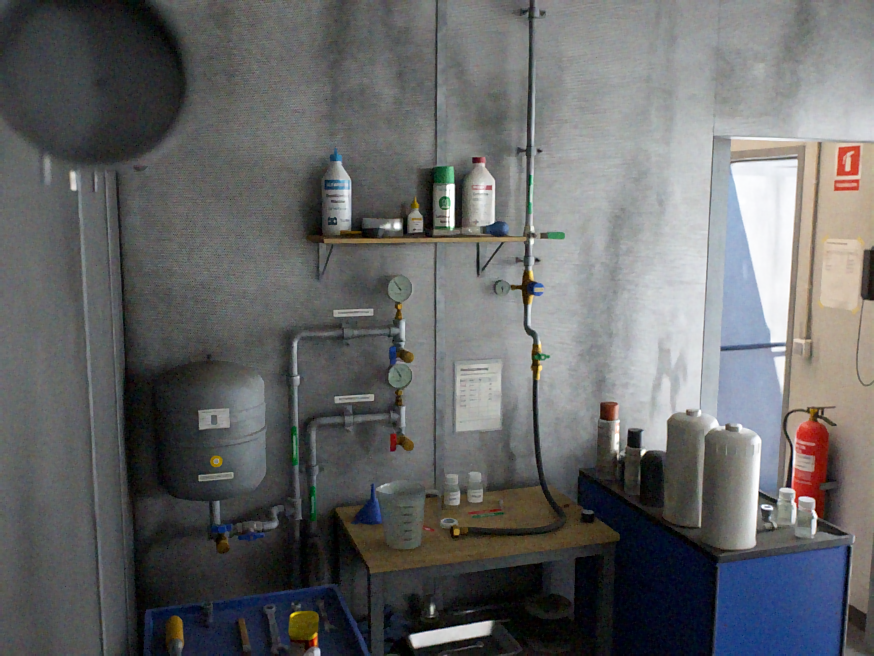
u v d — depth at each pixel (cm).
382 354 255.0
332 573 259.6
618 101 267.6
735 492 206.6
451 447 266.1
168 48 57.2
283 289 243.1
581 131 265.1
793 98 287.6
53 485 79.1
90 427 117.4
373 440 257.8
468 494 257.2
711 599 205.9
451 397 263.8
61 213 95.0
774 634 211.9
